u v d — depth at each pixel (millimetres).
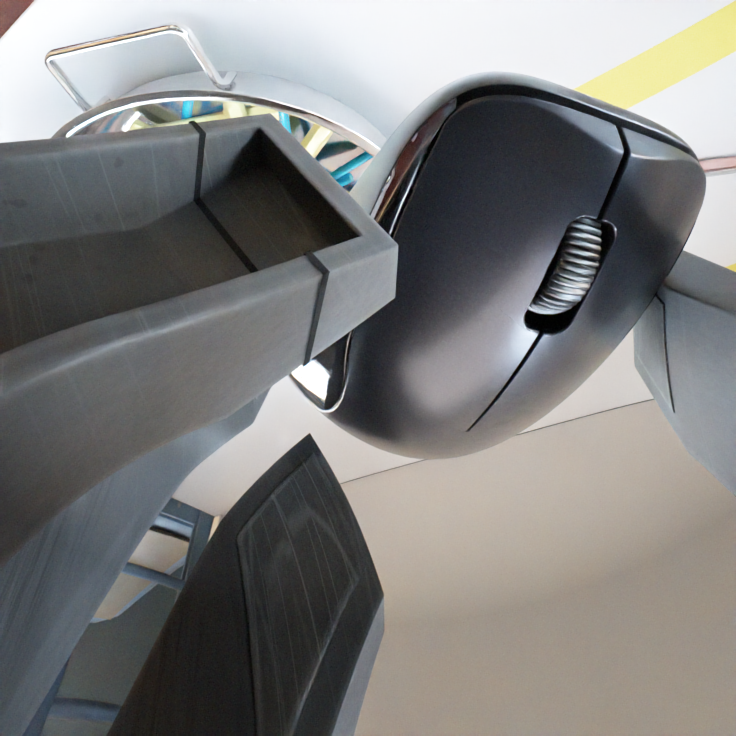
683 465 574
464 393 87
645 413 612
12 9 1312
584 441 632
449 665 629
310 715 93
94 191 57
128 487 78
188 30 301
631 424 614
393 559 698
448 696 624
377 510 740
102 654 1692
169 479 85
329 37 368
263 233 62
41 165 52
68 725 1674
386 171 91
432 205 83
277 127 69
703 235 458
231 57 381
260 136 69
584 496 606
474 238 82
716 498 555
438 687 630
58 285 50
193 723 96
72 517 71
